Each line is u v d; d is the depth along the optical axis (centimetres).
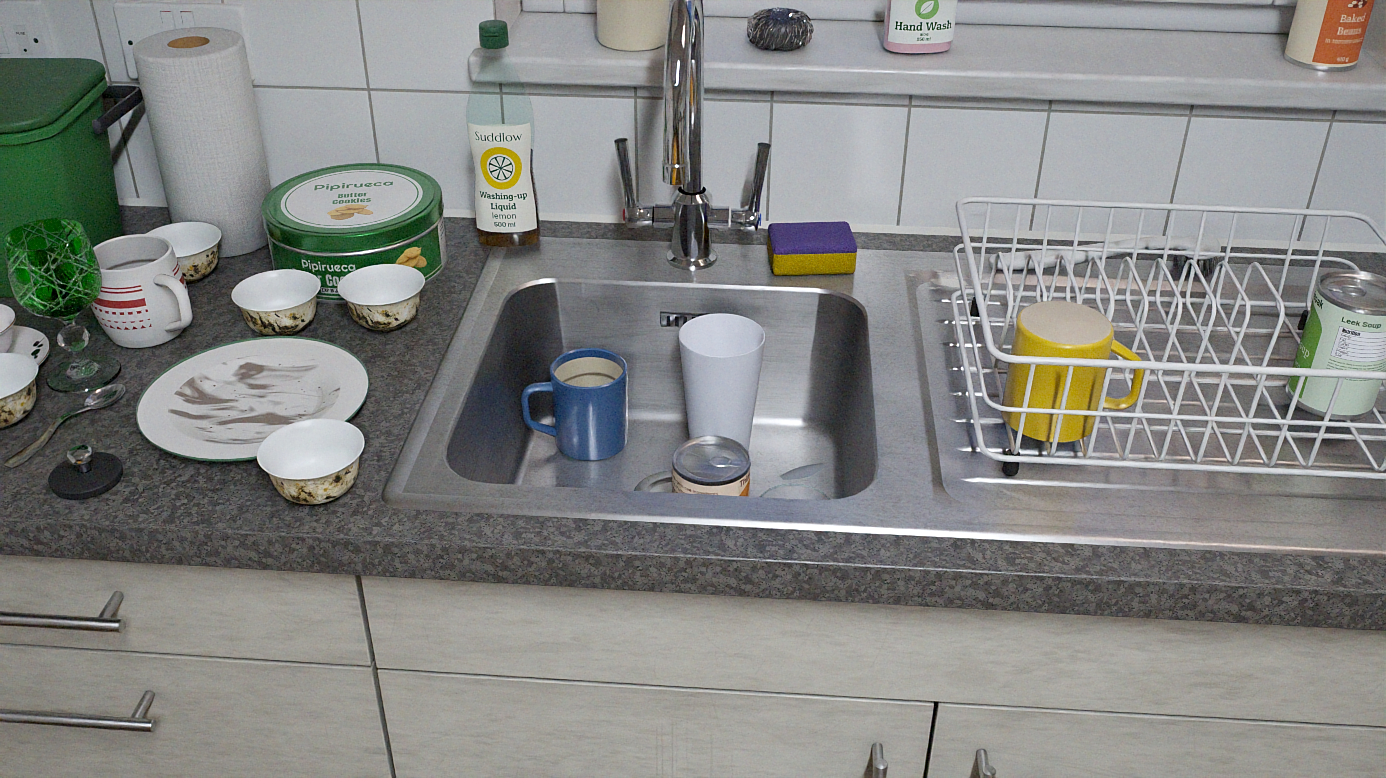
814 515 105.4
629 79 139.6
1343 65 136.6
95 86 135.5
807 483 136.7
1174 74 135.8
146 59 132.0
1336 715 110.9
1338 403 113.1
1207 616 100.9
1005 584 100.7
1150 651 108.6
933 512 105.9
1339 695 109.7
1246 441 115.6
